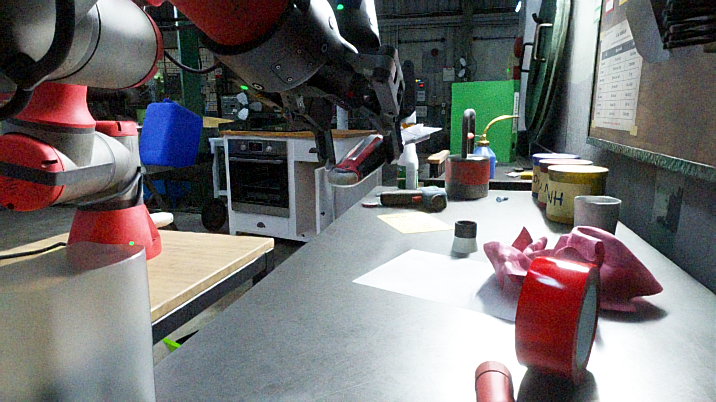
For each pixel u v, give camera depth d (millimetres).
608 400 363
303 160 3472
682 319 501
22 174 534
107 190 674
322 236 825
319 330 476
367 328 479
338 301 547
